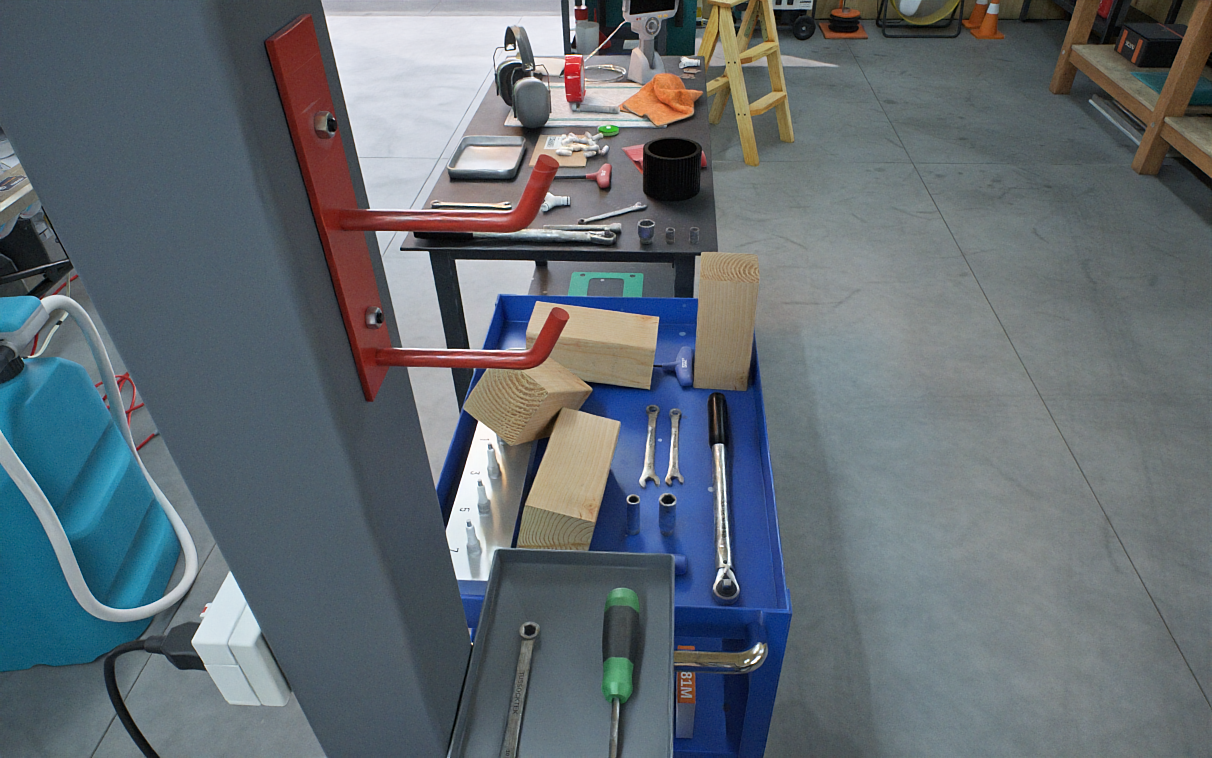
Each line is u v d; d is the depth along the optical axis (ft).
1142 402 8.269
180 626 1.843
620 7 13.510
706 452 3.928
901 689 5.808
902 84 15.958
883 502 7.232
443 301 5.314
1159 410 8.168
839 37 18.382
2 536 5.141
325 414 1.270
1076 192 12.088
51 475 5.241
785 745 5.495
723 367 4.208
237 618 1.714
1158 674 5.876
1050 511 7.123
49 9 0.899
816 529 6.994
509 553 2.475
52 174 1.029
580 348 4.121
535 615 2.351
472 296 10.022
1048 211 11.616
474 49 18.167
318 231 1.172
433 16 20.432
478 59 17.584
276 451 1.330
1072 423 8.030
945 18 19.529
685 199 5.378
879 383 8.567
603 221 5.157
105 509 5.796
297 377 1.225
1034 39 18.213
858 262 10.553
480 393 3.416
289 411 1.270
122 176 1.026
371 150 13.692
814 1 17.957
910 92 15.592
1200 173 12.554
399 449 1.564
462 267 10.582
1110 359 8.845
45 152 1.010
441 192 5.523
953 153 13.279
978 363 8.819
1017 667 5.934
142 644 1.839
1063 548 6.797
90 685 5.912
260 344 1.188
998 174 12.620
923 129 14.110
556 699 2.144
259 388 1.243
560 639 2.287
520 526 3.227
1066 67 15.067
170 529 6.731
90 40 0.919
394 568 1.552
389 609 1.598
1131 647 6.052
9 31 0.917
